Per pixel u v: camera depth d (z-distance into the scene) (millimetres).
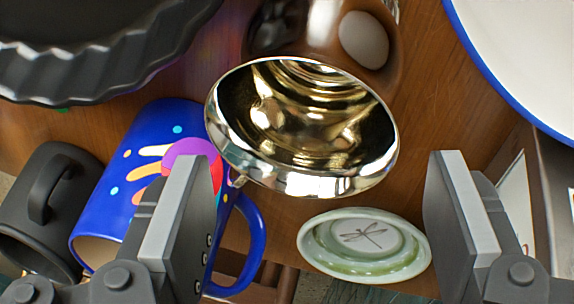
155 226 90
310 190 175
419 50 213
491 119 233
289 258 395
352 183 168
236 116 168
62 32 238
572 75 177
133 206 223
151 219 92
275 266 856
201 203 108
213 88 143
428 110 239
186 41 182
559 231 166
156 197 104
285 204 334
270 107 194
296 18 149
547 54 175
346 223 319
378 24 155
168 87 270
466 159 259
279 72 206
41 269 341
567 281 75
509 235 87
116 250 277
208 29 232
